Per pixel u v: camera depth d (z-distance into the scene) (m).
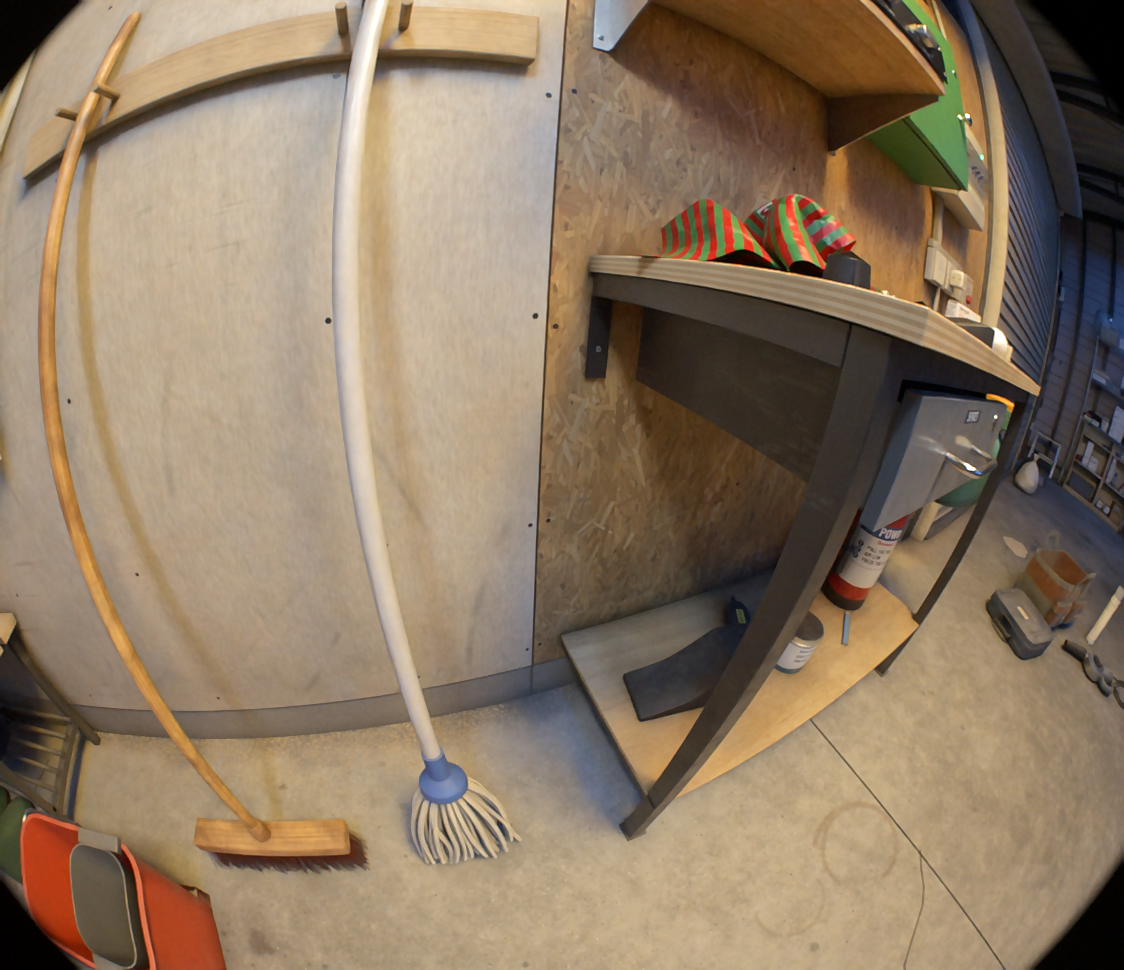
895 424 0.221
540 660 0.807
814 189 0.503
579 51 0.312
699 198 0.462
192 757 0.328
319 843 0.426
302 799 0.565
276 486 0.453
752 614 0.836
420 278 0.408
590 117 0.367
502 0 0.246
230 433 0.399
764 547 0.918
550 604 0.731
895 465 0.224
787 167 0.470
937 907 0.253
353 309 0.290
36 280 0.170
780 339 0.245
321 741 0.692
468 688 0.780
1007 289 0.955
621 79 0.346
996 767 0.488
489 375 0.493
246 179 0.274
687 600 0.876
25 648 0.308
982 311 0.943
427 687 0.731
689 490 0.719
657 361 0.480
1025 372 1.606
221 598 0.486
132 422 0.331
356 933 0.354
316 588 0.542
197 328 0.328
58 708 0.355
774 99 0.400
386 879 0.466
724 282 0.275
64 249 0.182
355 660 0.635
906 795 0.541
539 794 0.662
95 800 0.316
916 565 1.294
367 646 0.629
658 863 0.531
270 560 0.493
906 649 0.933
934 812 0.471
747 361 0.348
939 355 0.204
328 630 0.585
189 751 0.326
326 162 0.303
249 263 0.323
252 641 0.540
